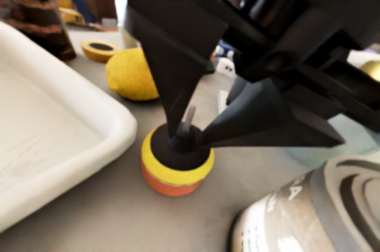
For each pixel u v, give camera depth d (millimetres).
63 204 118
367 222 58
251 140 77
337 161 78
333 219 57
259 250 88
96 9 2838
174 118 81
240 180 170
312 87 68
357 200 64
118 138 112
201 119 237
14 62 198
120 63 180
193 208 135
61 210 116
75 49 297
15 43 179
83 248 105
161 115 219
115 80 183
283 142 70
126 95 197
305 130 59
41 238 105
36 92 190
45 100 184
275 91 73
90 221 114
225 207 143
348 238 53
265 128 66
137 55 189
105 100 140
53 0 227
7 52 197
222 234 128
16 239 103
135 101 228
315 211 64
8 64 205
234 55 78
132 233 114
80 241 107
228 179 166
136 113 209
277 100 69
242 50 65
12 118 159
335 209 57
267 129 65
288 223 74
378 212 65
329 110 71
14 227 107
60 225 110
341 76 73
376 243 54
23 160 133
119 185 135
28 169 129
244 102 92
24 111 167
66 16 2393
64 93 168
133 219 120
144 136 181
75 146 150
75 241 106
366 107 77
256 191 165
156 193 137
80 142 154
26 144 143
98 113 148
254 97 86
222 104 259
